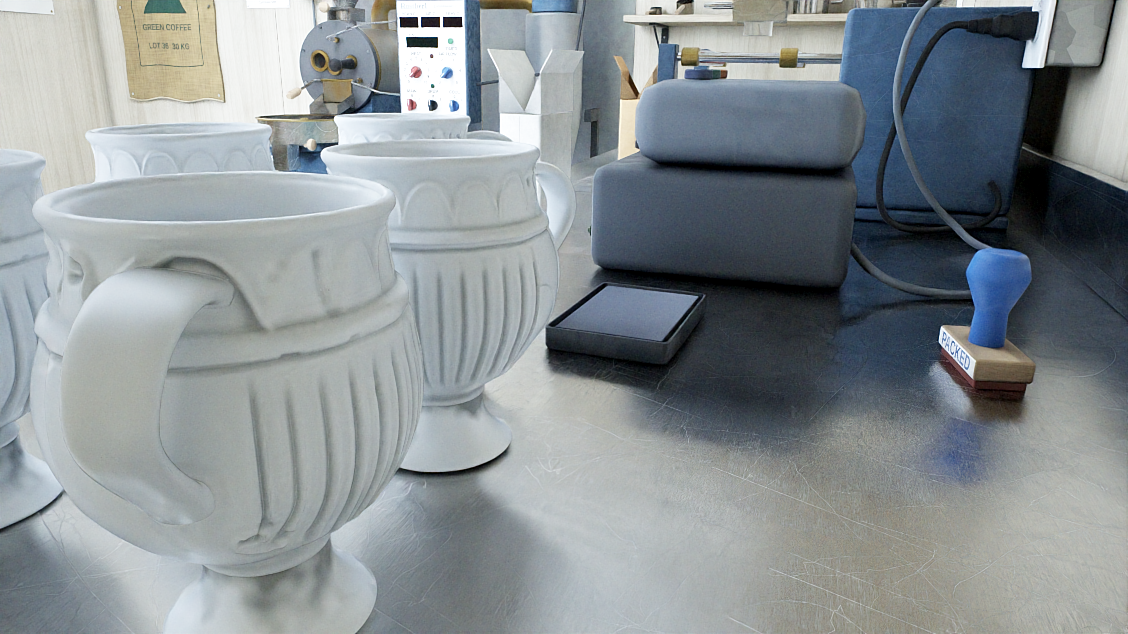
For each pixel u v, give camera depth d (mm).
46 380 176
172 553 188
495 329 289
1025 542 279
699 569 261
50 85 3357
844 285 608
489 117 3062
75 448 140
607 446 345
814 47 2628
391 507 295
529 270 294
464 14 2350
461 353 290
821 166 570
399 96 2762
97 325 142
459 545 272
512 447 343
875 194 857
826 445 349
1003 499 306
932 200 763
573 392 401
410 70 2455
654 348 436
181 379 168
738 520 290
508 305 289
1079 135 742
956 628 235
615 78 2864
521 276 292
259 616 217
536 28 2518
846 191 563
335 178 235
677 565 263
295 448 180
